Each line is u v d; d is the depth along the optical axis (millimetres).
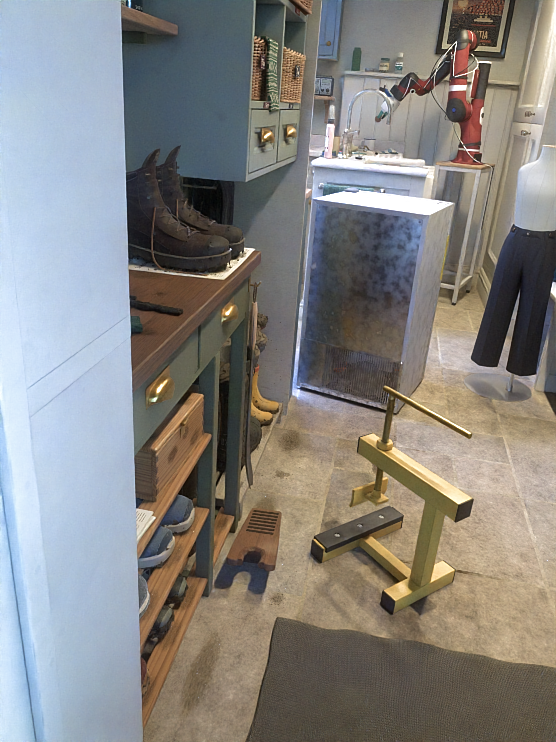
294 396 2758
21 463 489
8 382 456
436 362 3248
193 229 1422
